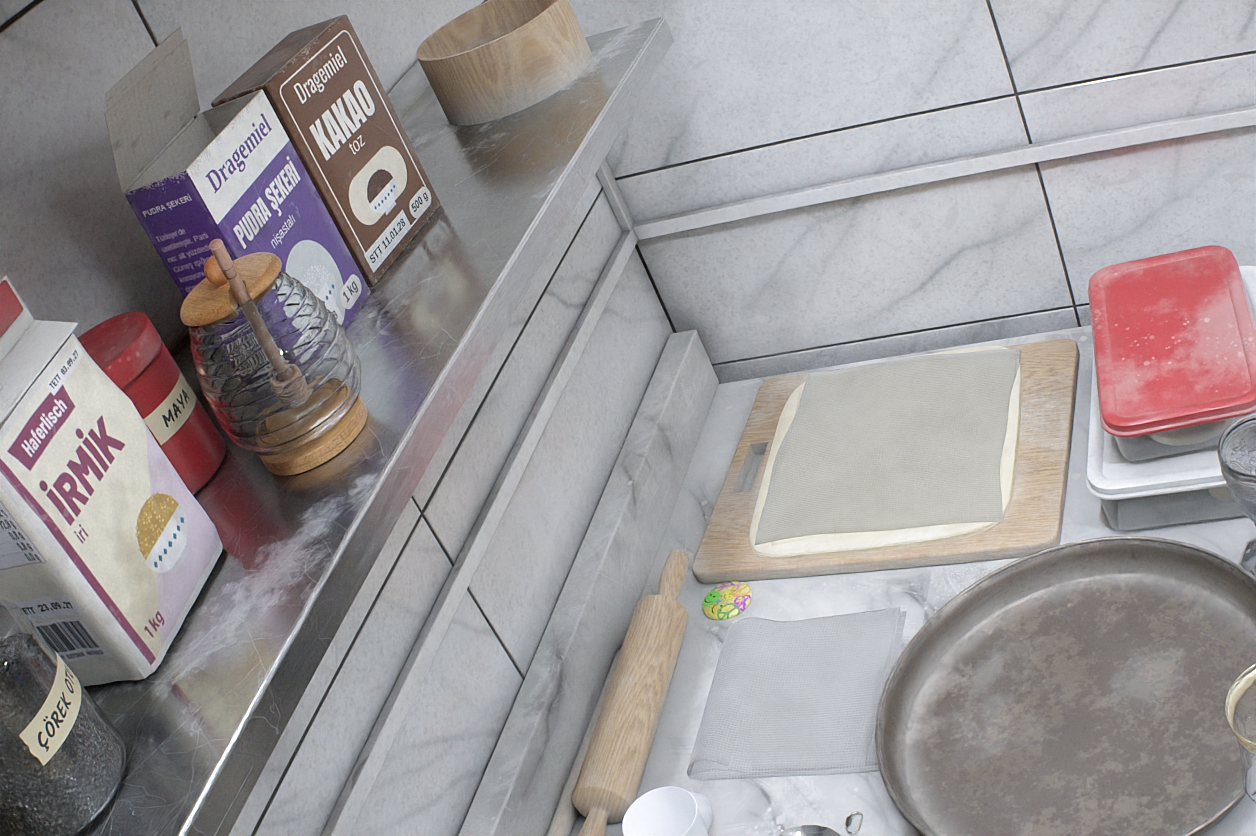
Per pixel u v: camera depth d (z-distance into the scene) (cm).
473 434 144.2
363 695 121.7
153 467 79.2
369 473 84.9
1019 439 156.1
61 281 96.4
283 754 110.9
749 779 134.5
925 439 160.6
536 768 137.4
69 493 72.3
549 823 137.9
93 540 73.1
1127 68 151.1
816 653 144.1
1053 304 173.4
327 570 78.3
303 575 78.6
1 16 92.6
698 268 184.9
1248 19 142.6
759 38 162.0
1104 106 154.9
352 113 106.3
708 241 181.8
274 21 122.6
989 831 118.1
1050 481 148.8
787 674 143.2
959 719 130.0
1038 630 134.9
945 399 165.1
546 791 138.4
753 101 167.5
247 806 105.8
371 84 108.5
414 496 133.5
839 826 125.5
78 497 72.8
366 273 106.7
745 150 172.3
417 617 130.9
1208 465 132.8
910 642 135.4
